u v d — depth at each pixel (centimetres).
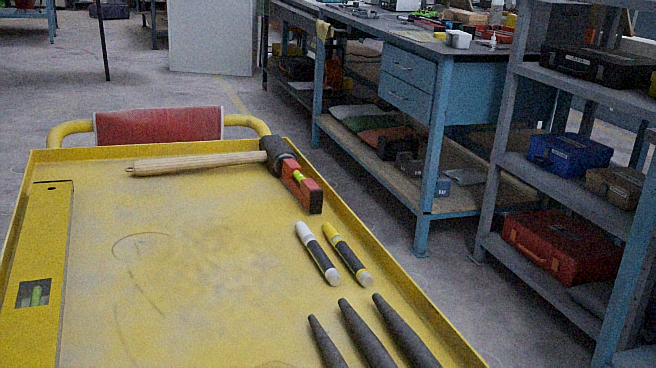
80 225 77.5
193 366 53.9
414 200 253.0
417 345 55.6
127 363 53.7
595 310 193.3
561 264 212.6
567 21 228.5
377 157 300.5
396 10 332.3
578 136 226.4
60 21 765.4
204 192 89.8
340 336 59.4
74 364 53.1
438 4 393.6
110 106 424.9
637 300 171.4
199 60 540.4
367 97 416.5
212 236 77.0
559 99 247.7
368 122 331.6
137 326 58.7
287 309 63.1
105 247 72.6
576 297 200.4
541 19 229.3
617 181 192.0
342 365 52.9
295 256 73.6
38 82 474.0
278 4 425.9
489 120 241.6
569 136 225.6
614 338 155.4
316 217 84.3
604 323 156.0
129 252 71.9
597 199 194.9
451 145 326.5
